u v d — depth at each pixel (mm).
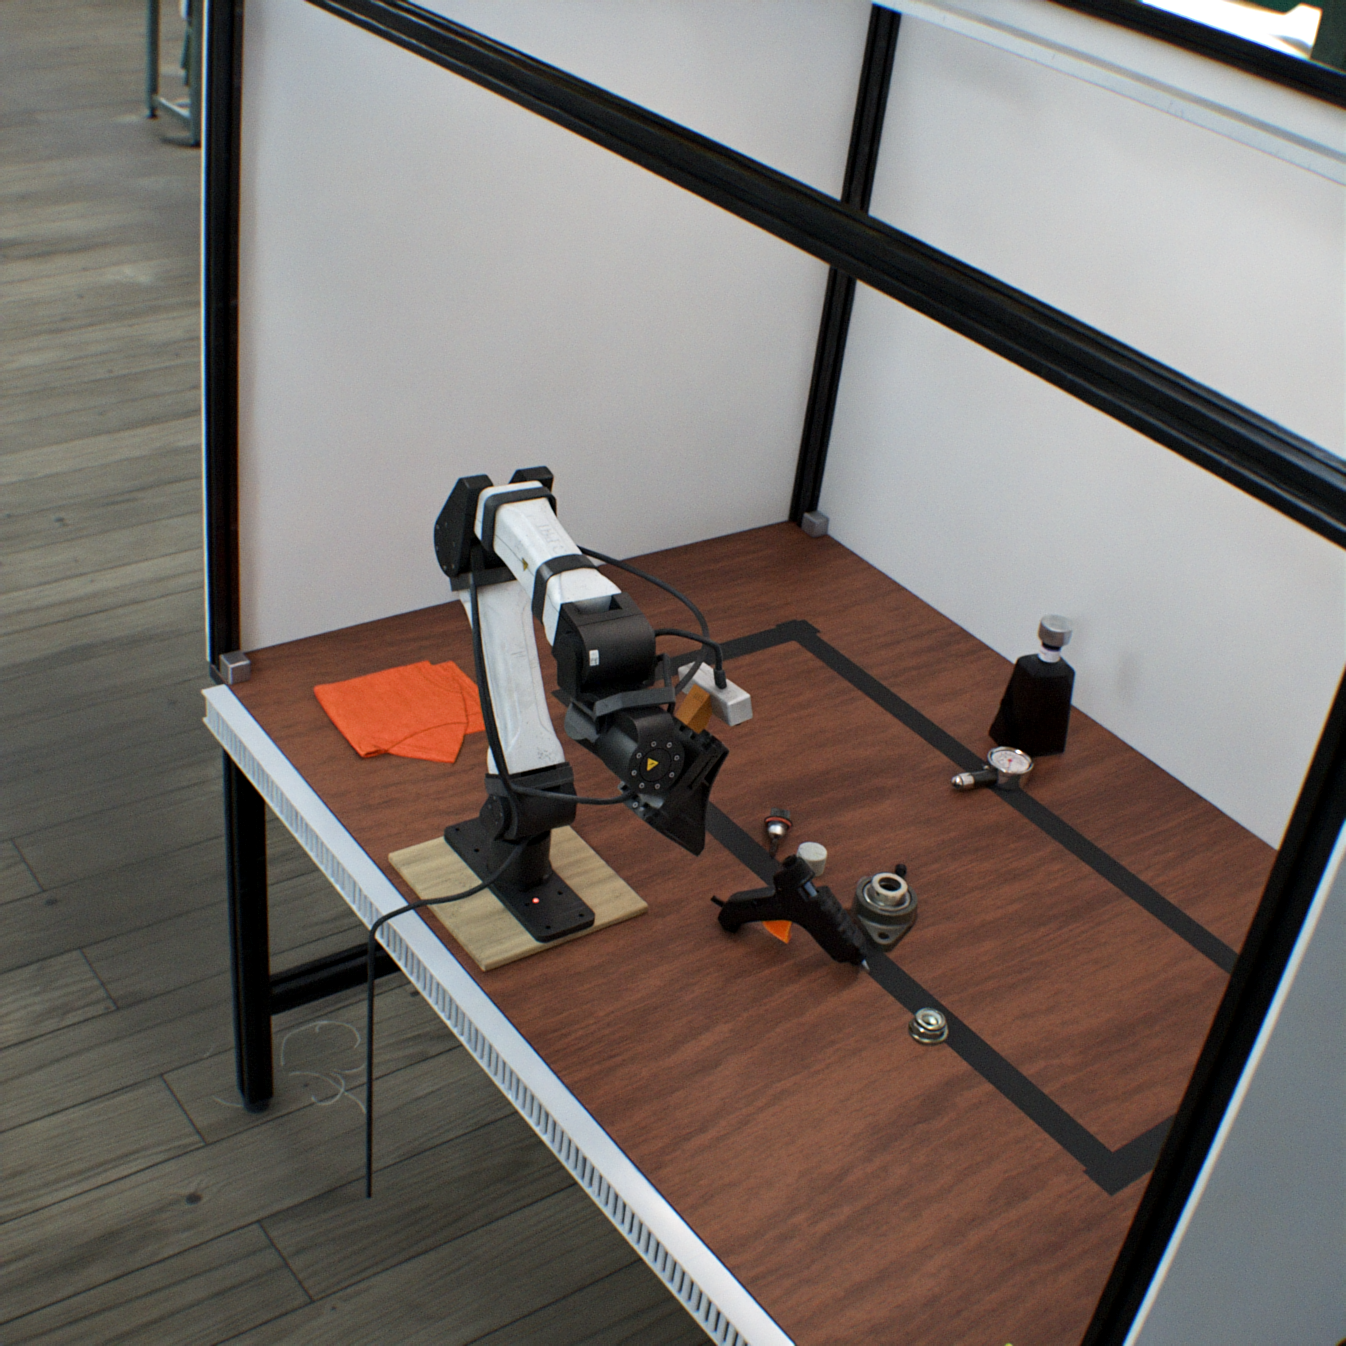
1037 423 2239
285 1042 2665
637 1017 1724
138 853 2985
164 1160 2435
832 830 2019
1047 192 2127
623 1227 1551
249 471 2049
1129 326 2079
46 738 3225
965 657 2379
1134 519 2148
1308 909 899
